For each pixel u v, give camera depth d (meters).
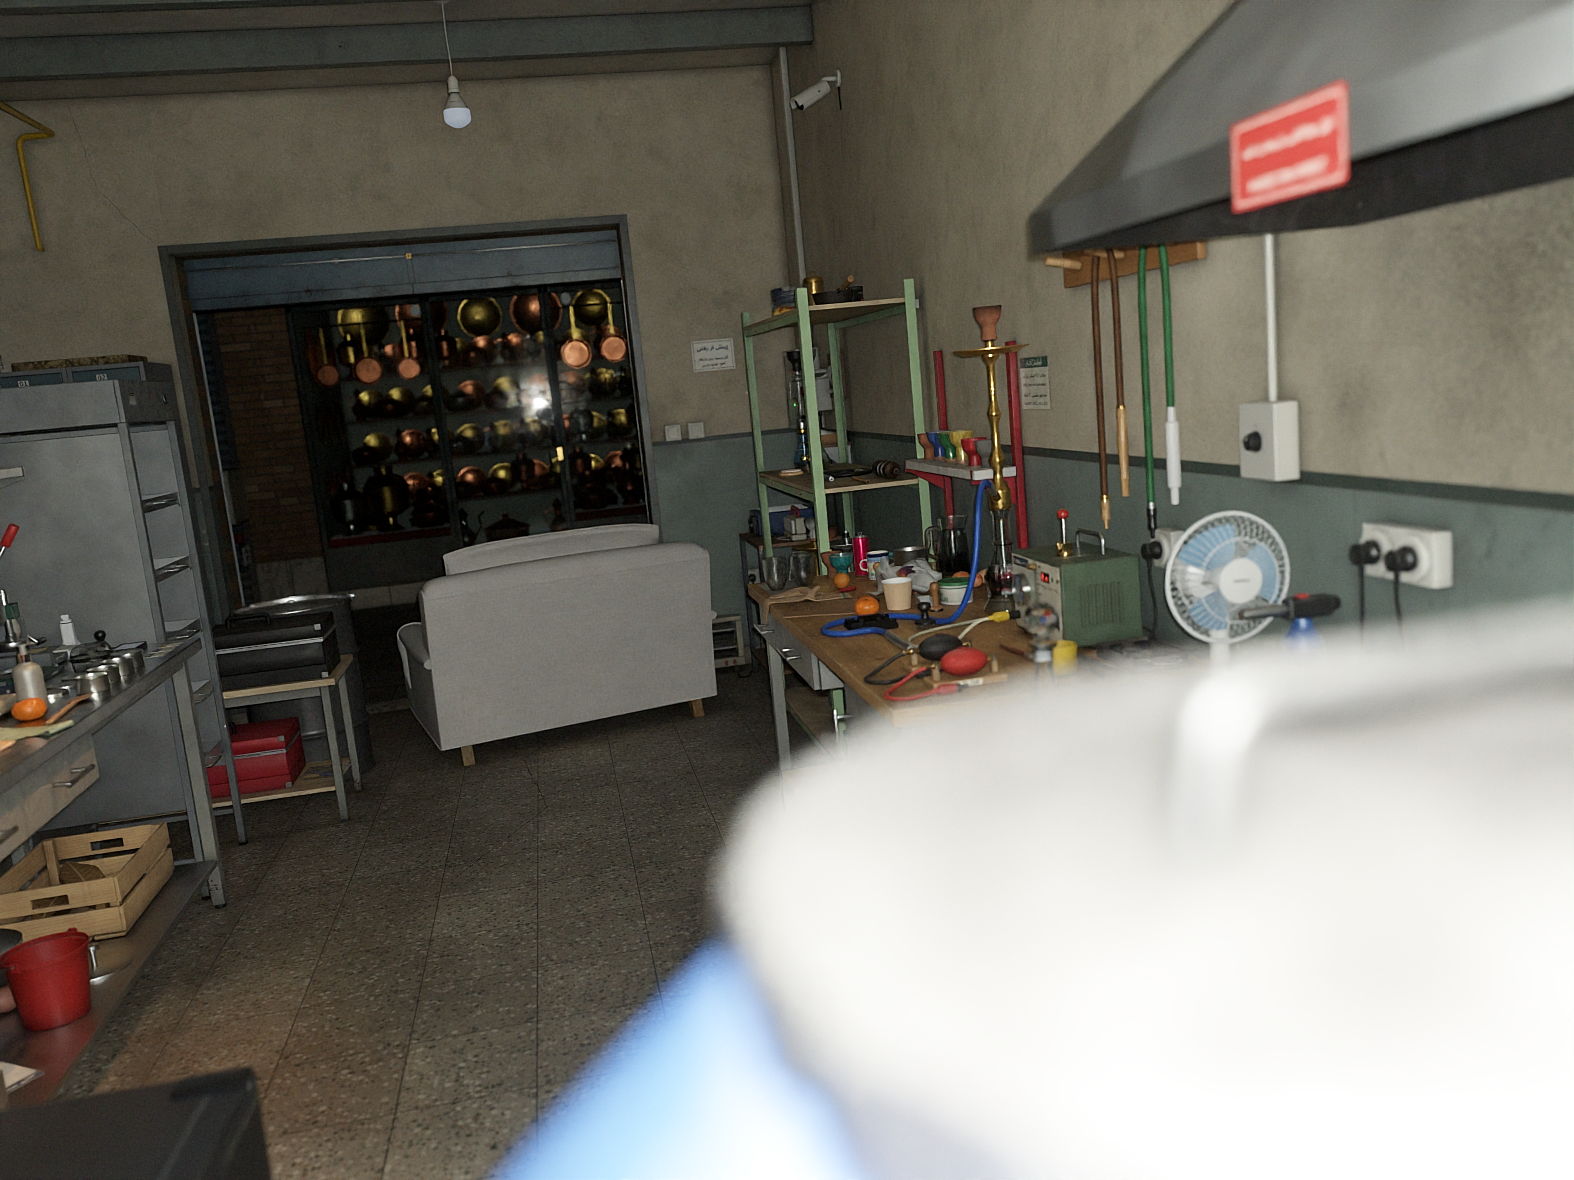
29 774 2.669
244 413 9.639
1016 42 3.323
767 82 6.349
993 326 3.273
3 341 5.899
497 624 5.287
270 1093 2.869
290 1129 2.716
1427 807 0.295
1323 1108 0.186
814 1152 0.242
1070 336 3.208
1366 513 2.135
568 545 5.535
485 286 6.514
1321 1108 0.186
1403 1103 0.185
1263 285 2.349
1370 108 1.180
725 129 6.345
